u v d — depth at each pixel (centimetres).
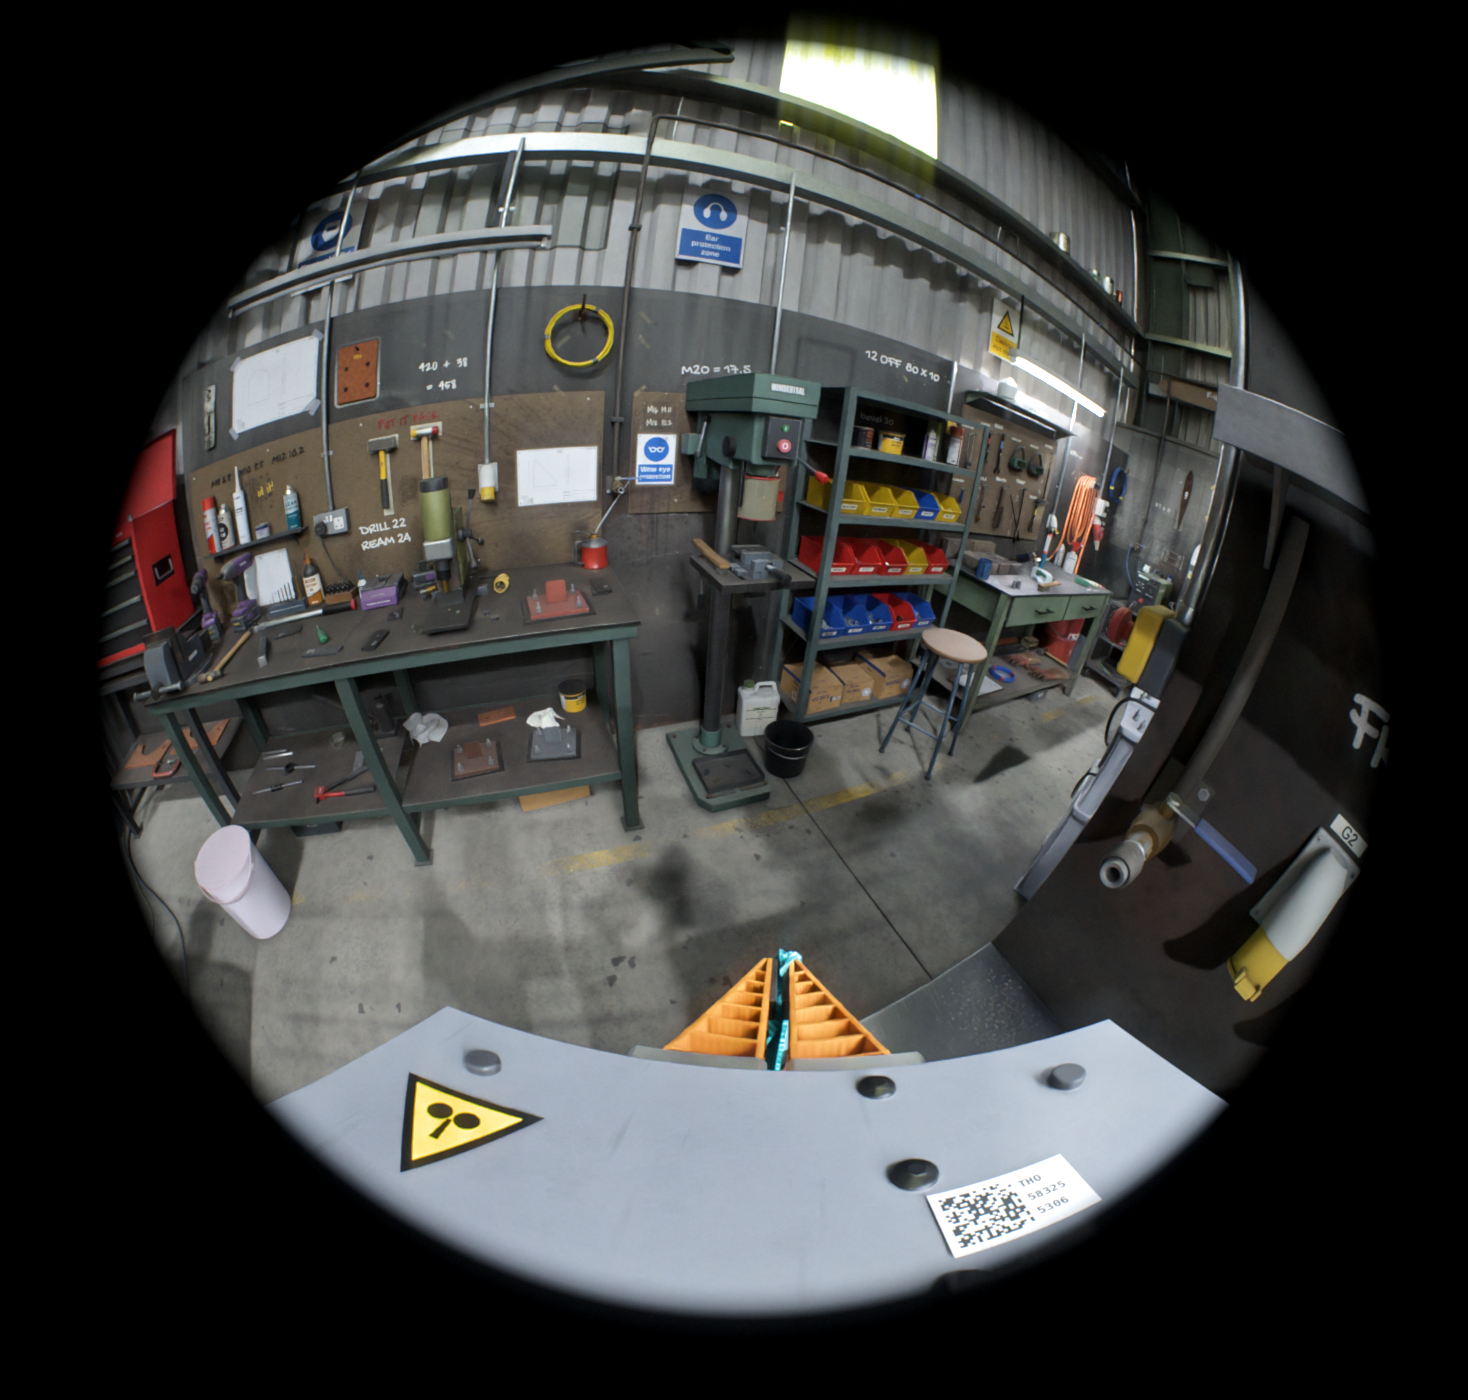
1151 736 33.5
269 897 94.6
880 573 206.6
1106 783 124.1
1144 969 31.4
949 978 48.9
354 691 106.9
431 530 103.3
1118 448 281.6
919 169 132.9
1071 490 279.3
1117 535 325.5
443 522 104.4
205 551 93.5
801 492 197.3
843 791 207.4
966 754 237.4
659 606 203.2
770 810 194.2
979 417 213.1
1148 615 31.6
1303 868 16.4
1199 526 247.3
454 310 106.1
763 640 235.8
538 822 173.2
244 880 83.7
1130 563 319.3
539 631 121.3
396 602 129.6
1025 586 225.3
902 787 212.2
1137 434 276.8
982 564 220.1
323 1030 74.6
